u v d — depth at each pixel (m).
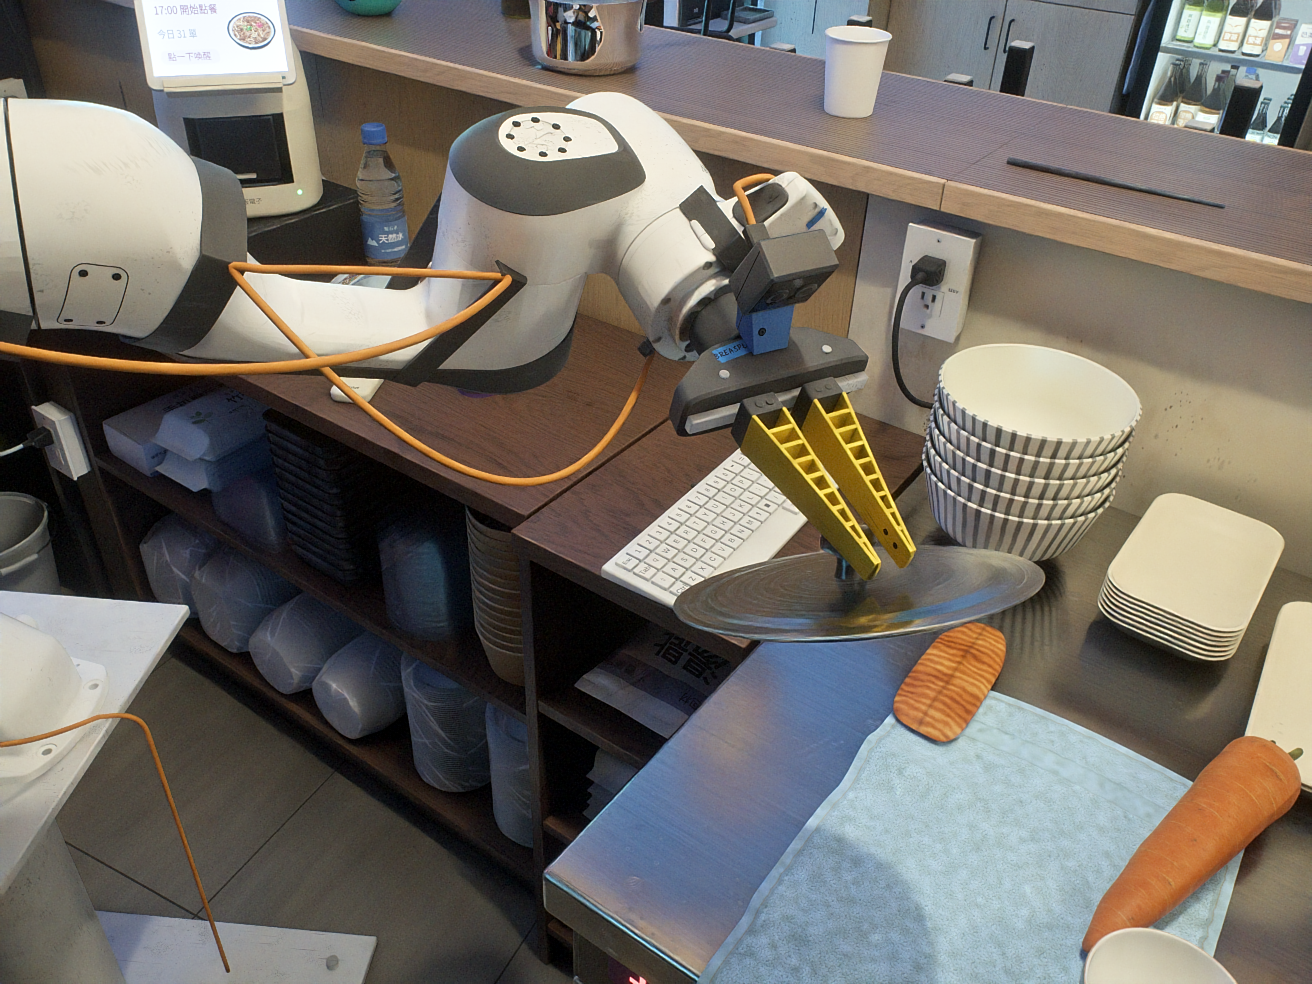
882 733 0.900
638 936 0.747
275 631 1.804
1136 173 1.165
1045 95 4.370
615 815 0.829
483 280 0.627
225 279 0.543
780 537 1.116
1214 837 0.769
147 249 0.512
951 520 1.069
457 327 0.639
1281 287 0.975
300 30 1.595
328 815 1.779
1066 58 4.262
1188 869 0.755
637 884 0.779
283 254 1.562
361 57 1.544
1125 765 0.883
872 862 0.797
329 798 1.808
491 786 1.716
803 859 0.797
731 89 1.396
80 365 0.415
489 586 1.334
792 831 0.822
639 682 1.244
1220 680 0.975
